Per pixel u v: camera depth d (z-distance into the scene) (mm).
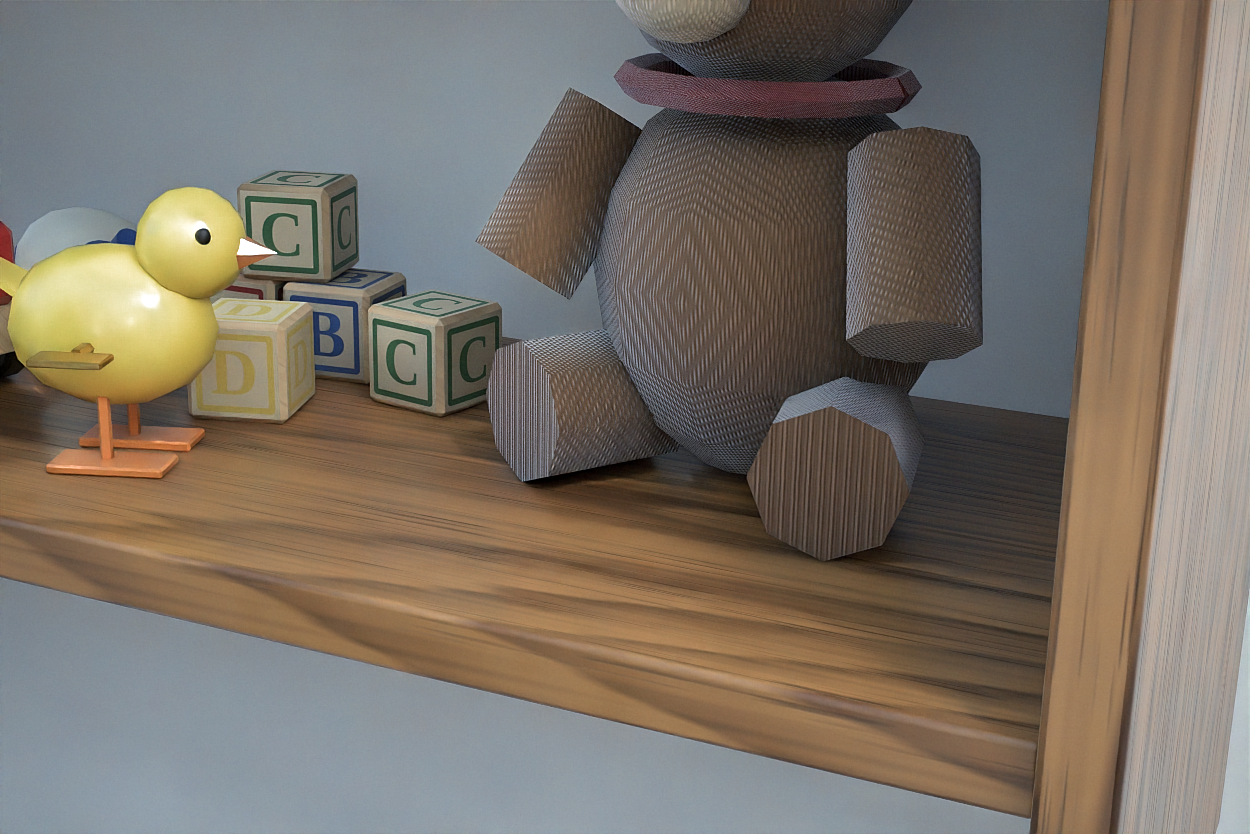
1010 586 477
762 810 719
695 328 507
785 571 484
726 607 461
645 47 655
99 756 872
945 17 606
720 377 511
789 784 710
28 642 873
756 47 483
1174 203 346
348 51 709
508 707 759
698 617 454
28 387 632
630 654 433
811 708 414
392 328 609
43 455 563
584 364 533
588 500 534
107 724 864
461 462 564
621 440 541
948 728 401
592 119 533
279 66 724
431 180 708
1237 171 407
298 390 607
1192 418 397
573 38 666
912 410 519
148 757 858
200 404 598
